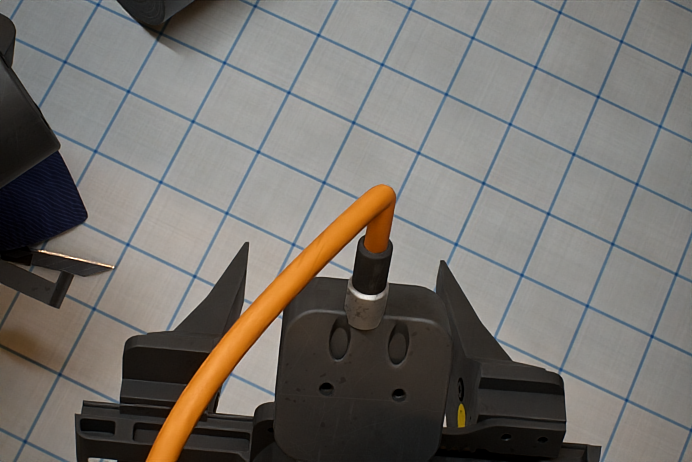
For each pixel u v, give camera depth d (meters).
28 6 0.894
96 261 0.852
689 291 0.887
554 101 0.914
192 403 0.348
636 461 0.852
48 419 0.822
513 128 0.905
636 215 0.897
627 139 0.912
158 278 0.853
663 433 0.859
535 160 0.901
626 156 0.908
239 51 0.900
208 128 0.883
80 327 0.840
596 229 0.892
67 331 0.838
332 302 0.440
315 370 0.440
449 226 0.882
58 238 0.853
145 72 0.889
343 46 0.909
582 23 0.932
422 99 0.904
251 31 0.905
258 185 0.876
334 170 0.884
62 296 0.724
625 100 0.919
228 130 0.884
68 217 0.850
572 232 0.890
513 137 0.903
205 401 0.350
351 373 0.441
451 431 0.521
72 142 0.871
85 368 0.833
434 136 0.898
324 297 0.442
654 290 0.885
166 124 0.881
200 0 0.907
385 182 0.886
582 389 0.862
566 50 0.925
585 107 0.915
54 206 0.844
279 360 0.463
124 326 0.843
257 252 0.864
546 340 0.868
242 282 0.571
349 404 0.444
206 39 0.900
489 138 0.901
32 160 0.624
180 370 0.522
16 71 0.881
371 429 0.447
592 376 0.865
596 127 0.912
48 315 0.840
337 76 0.902
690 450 0.858
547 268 0.881
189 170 0.874
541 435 0.519
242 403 0.837
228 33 0.903
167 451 0.344
